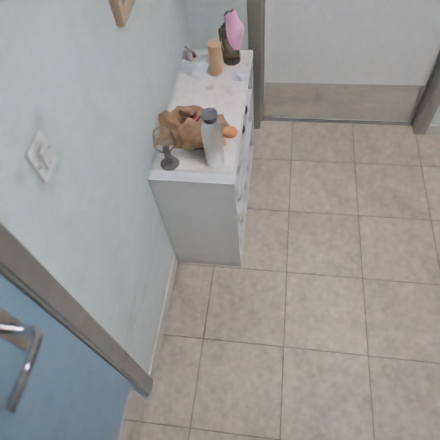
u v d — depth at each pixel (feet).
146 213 4.733
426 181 6.841
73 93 2.928
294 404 5.121
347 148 7.353
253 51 6.407
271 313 5.776
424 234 6.301
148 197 4.769
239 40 5.301
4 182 2.251
